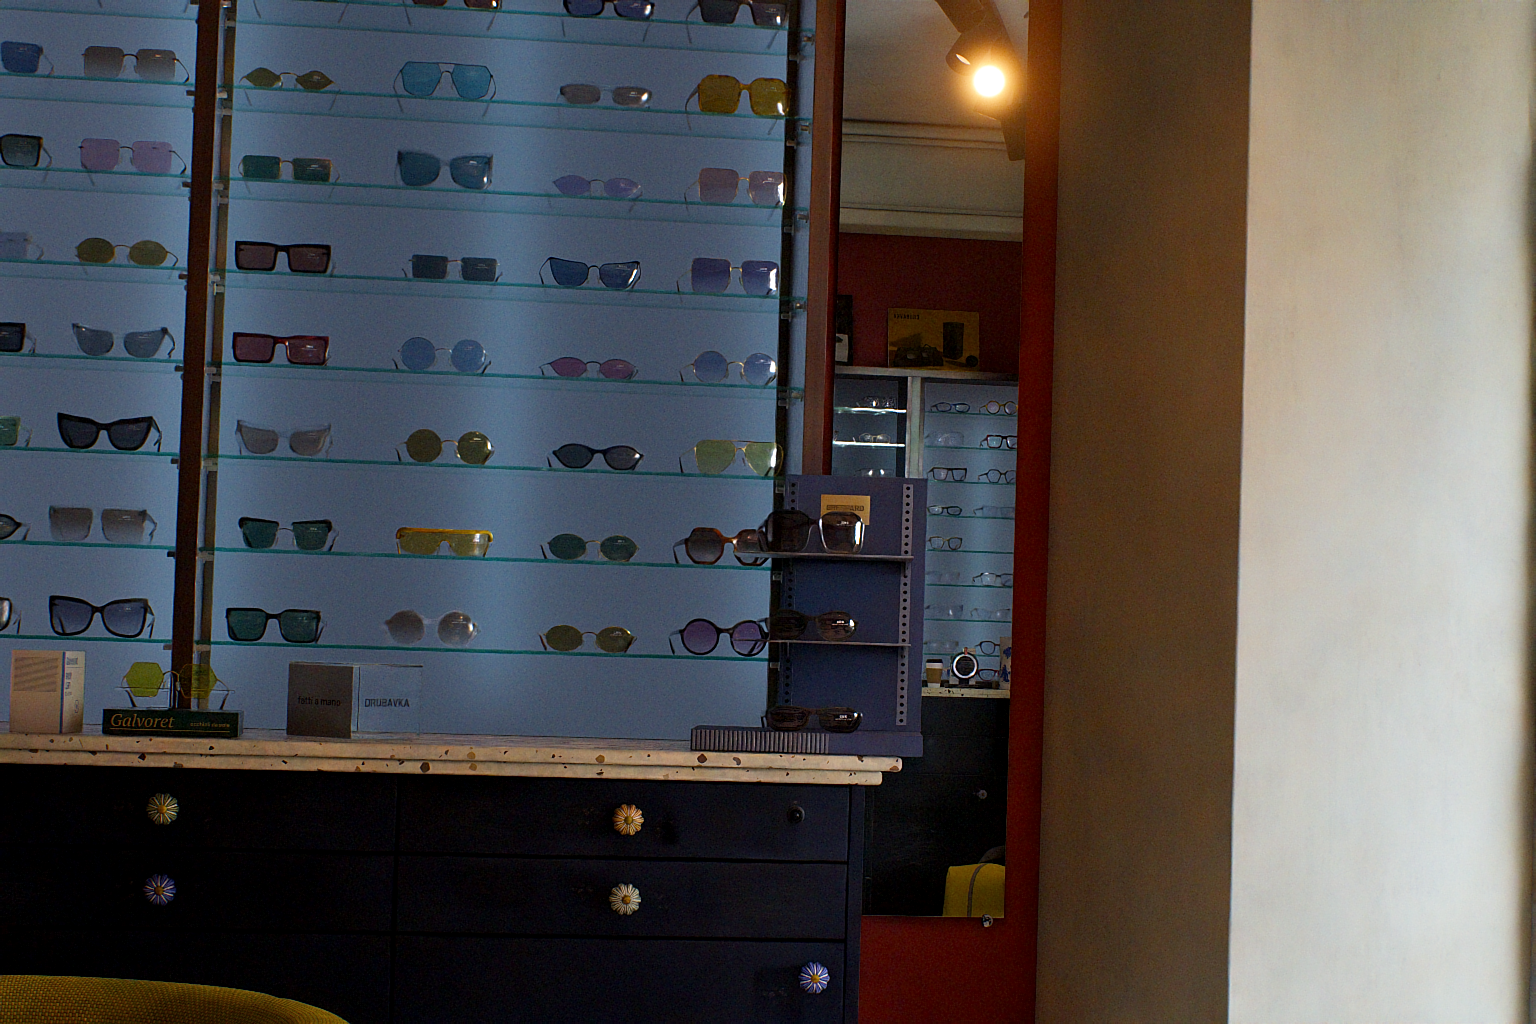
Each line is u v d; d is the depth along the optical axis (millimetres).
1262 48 3963
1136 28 4219
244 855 3775
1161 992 4041
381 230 4209
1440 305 4093
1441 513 4084
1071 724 4290
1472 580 4107
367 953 3793
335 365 4191
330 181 4201
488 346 4225
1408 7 4081
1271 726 3941
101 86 4158
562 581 4227
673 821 3859
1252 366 3941
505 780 3829
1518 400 4154
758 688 4263
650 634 4243
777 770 3854
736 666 4260
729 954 3863
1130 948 4117
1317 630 3980
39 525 4121
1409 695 4050
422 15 4230
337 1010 3785
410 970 3801
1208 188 4031
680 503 4257
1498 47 4154
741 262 4285
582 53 4262
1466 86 4125
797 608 4035
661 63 4279
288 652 4165
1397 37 4071
